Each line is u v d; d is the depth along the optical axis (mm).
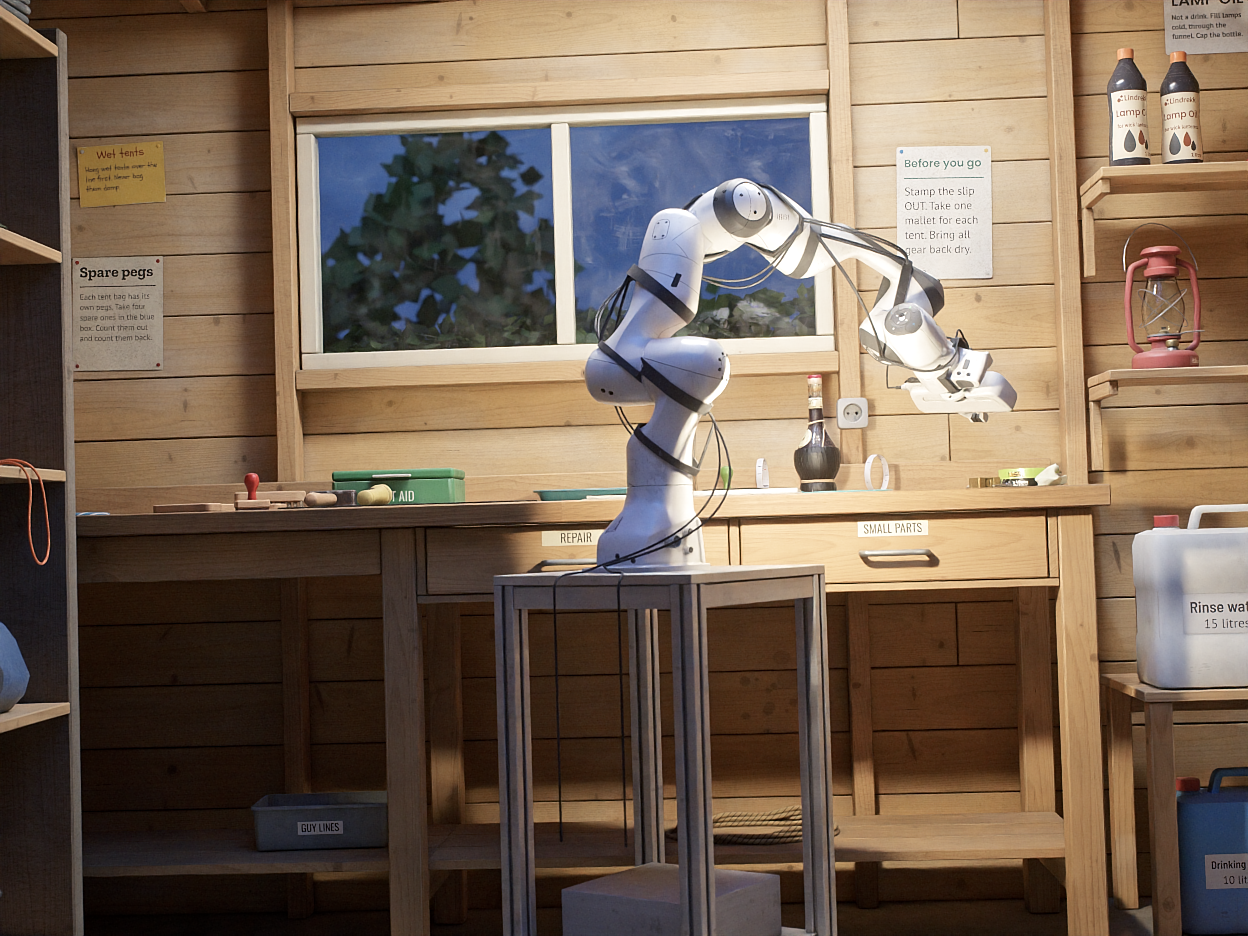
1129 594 3902
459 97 3950
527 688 2903
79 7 4079
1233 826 3497
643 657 3189
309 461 4012
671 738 3947
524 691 2897
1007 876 3895
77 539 3394
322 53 4043
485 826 3764
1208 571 3421
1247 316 3908
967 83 3959
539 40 4016
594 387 2979
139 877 4001
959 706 3913
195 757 4004
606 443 3977
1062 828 3534
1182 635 3423
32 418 3228
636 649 3202
